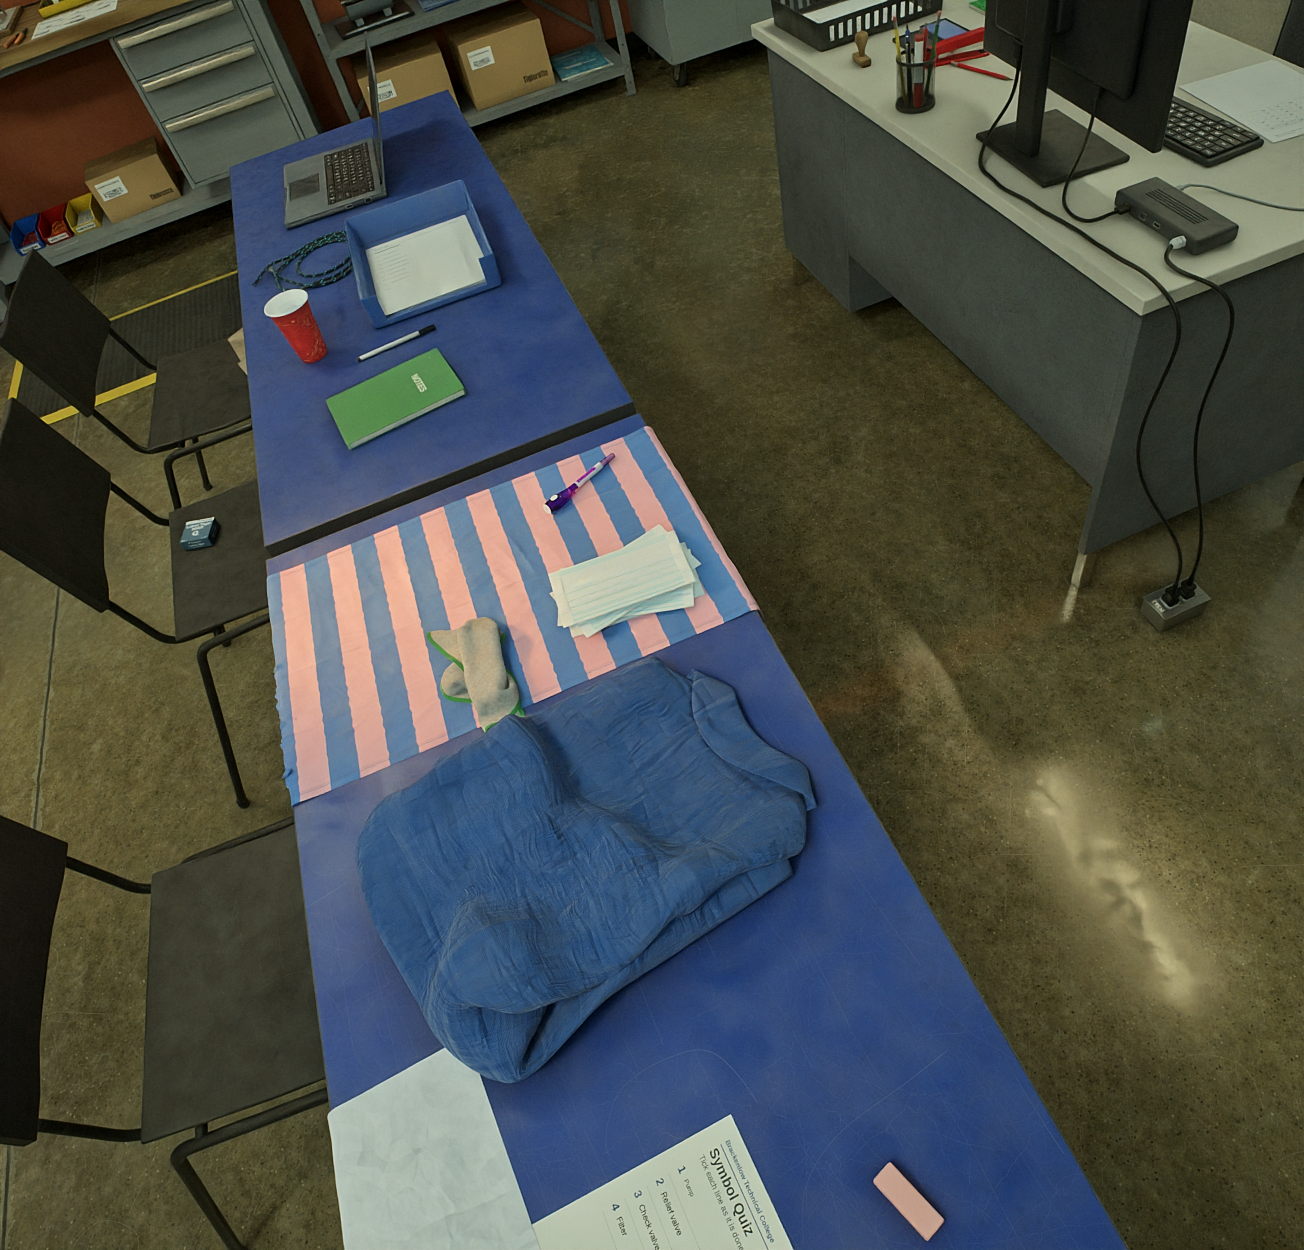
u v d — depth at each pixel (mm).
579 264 3150
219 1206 1509
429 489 1394
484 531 1293
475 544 1280
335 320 1723
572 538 1255
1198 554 1777
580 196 3456
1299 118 1622
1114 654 1867
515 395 1478
